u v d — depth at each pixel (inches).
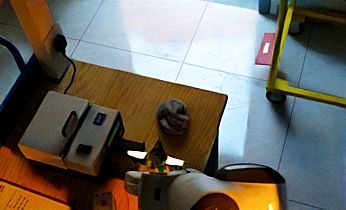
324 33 101.86
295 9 97.66
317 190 82.14
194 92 53.62
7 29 108.43
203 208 26.34
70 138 45.95
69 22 108.45
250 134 89.15
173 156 49.25
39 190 48.04
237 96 94.15
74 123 46.67
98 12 109.66
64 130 45.26
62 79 55.85
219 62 99.23
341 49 99.14
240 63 98.73
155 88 54.28
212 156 61.22
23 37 106.72
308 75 95.93
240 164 30.79
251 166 30.28
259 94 94.09
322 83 94.62
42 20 49.27
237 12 106.91
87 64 56.89
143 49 102.53
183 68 98.94
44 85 55.52
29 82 53.34
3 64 102.63
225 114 91.97
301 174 83.99
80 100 48.18
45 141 45.72
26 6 46.28
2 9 112.21
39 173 49.12
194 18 106.71
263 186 28.29
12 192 47.92
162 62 100.18
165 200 31.50
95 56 102.27
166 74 98.33
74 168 45.99
